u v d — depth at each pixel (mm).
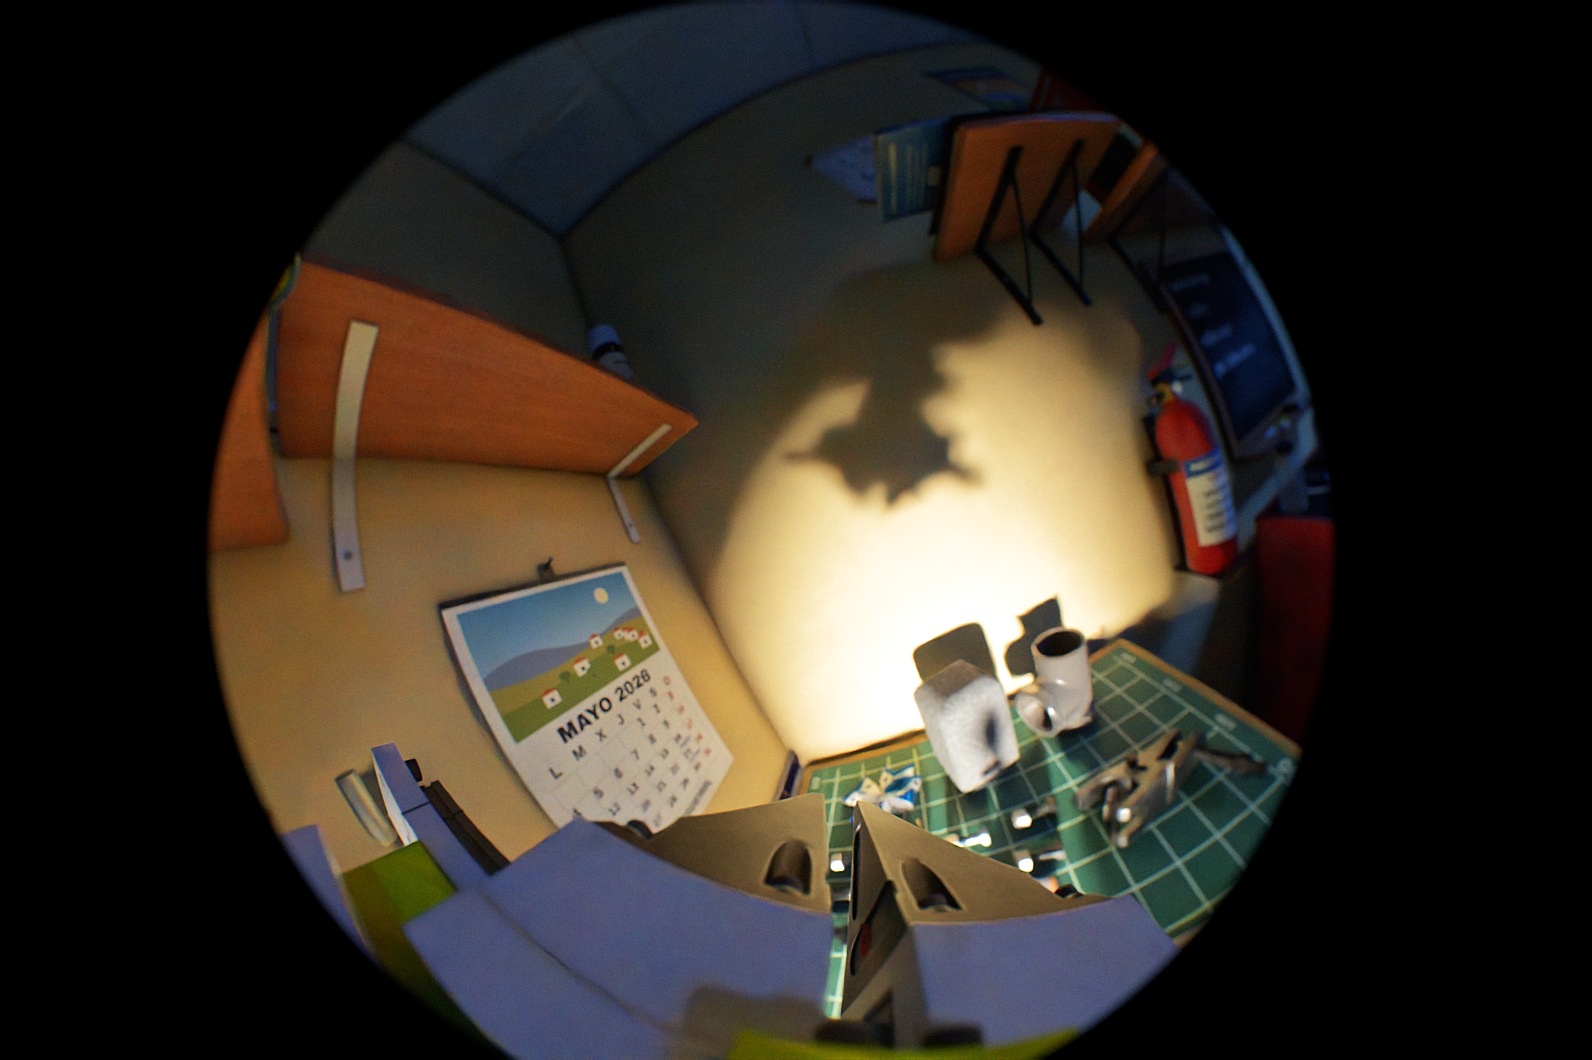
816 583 500
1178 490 229
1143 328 226
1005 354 345
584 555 358
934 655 457
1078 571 360
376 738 86
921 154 171
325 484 88
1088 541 347
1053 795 209
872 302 394
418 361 110
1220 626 230
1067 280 264
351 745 67
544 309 429
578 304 562
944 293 354
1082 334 285
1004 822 222
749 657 559
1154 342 222
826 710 529
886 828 57
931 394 398
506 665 207
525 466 309
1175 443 207
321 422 68
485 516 243
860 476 453
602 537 401
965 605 431
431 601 166
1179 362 205
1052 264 267
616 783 243
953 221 245
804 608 512
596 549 382
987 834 210
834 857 283
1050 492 361
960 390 382
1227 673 216
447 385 146
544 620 265
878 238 361
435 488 193
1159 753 130
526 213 406
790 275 422
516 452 276
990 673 429
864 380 425
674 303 494
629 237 498
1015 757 274
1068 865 128
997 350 348
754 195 399
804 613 514
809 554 496
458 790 122
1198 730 115
